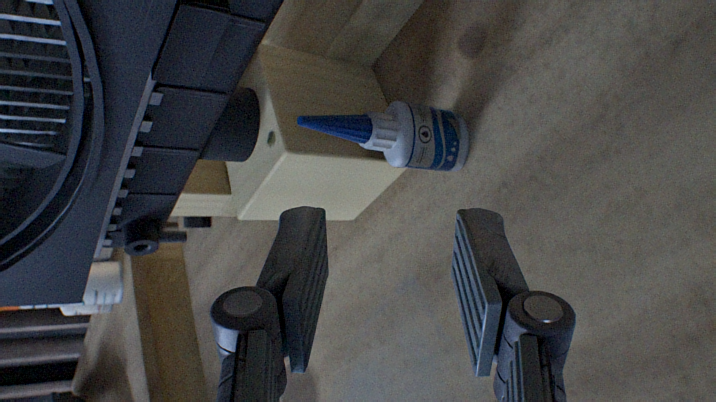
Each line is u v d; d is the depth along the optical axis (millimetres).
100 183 194
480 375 118
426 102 290
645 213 187
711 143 166
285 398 419
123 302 702
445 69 278
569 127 216
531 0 232
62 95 215
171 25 172
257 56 279
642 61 188
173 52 183
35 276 243
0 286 240
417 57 297
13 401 2093
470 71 263
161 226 320
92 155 172
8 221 219
